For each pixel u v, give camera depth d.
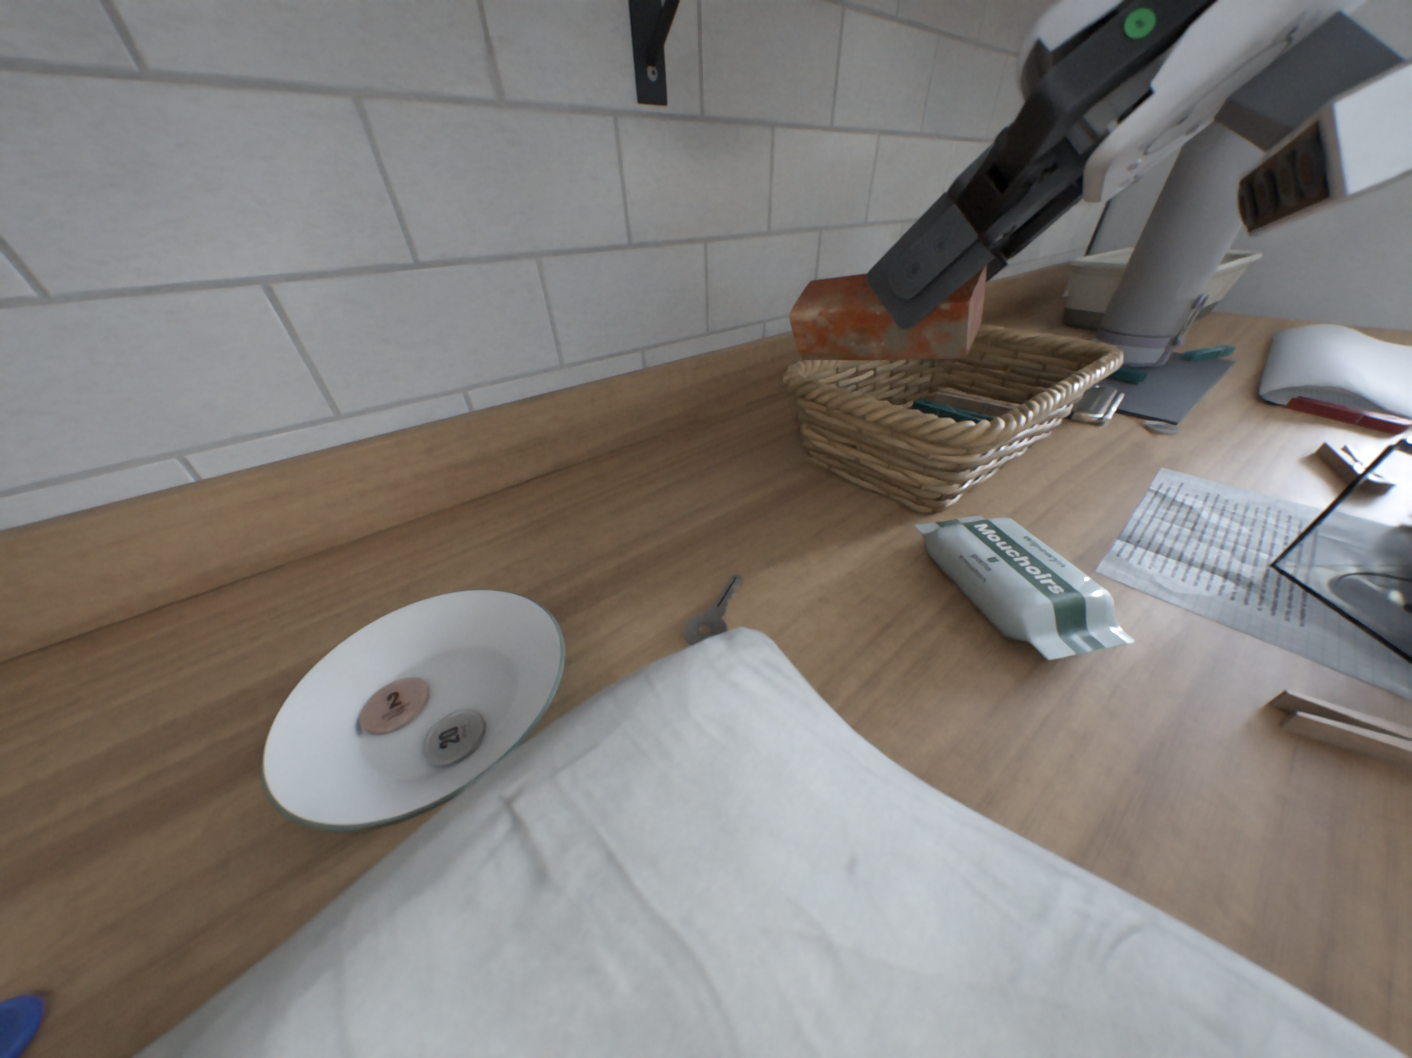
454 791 0.146
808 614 0.236
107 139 0.187
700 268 0.386
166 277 0.212
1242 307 0.797
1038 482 0.335
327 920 0.076
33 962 0.134
